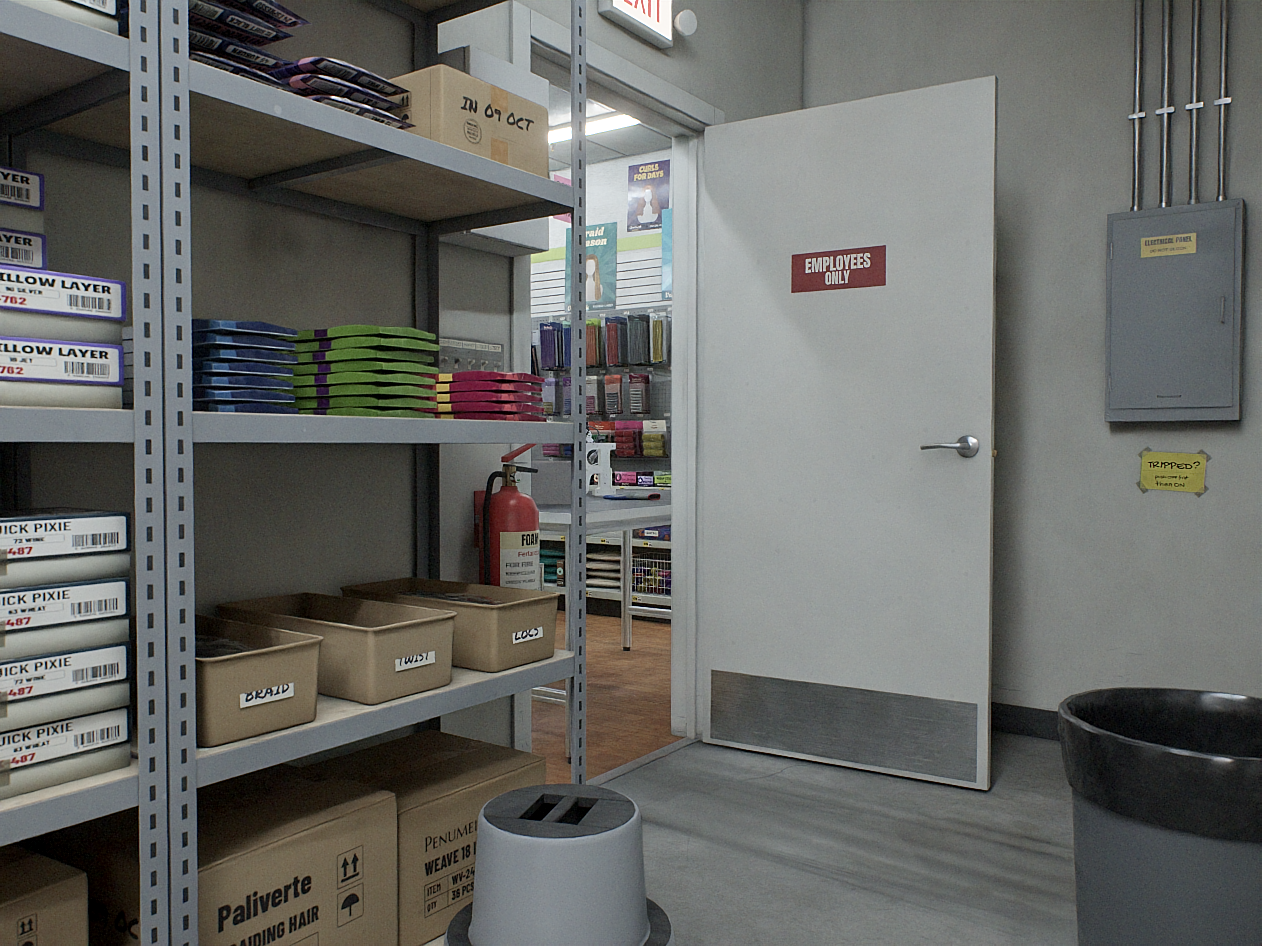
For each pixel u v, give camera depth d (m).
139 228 1.319
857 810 2.807
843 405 3.129
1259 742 1.681
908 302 3.018
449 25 2.414
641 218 9.247
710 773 3.122
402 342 1.721
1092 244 3.375
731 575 3.341
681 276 3.471
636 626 5.649
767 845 2.561
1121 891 1.494
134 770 1.346
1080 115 3.387
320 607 2.041
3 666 1.223
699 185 3.422
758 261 3.265
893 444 3.052
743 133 3.282
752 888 2.313
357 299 2.205
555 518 3.211
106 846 1.533
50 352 1.269
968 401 2.935
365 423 1.630
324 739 1.575
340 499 2.177
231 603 1.935
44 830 1.238
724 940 2.070
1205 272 3.096
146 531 1.333
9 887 1.322
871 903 2.238
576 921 1.563
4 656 1.226
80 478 1.730
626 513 3.403
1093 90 3.363
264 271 2.016
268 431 1.484
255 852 1.530
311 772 1.883
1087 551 3.405
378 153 1.750
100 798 1.293
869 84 3.807
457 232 2.320
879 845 2.562
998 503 3.569
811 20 3.936
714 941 2.066
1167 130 3.189
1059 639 3.462
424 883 1.841
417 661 1.750
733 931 2.108
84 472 1.736
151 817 1.346
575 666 2.081
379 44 2.243
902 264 3.025
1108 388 3.256
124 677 1.343
